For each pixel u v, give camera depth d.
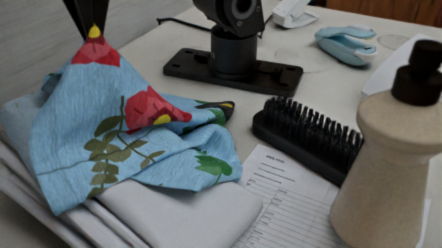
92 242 0.338
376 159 0.312
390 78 0.511
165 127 0.410
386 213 0.322
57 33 0.667
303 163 0.446
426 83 0.277
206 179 0.353
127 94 0.365
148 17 0.859
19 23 0.603
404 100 0.286
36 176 0.359
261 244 0.363
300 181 0.428
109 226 0.334
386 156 0.301
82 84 0.350
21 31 0.609
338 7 2.378
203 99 0.555
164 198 0.352
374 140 0.294
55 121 0.341
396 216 0.322
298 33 0.734
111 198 0.337
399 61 0.515
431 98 0.280
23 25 0.610
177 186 0.348
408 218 0.325
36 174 0.331
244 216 0.359
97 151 0.364
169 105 0.400
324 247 0.362
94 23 0.360
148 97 0.379
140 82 0.381
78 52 0.351
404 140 0.281
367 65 0.639
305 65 0.637
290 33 0.733
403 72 0.289
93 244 0.337
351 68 0.631
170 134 0.399
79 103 0.350
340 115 0.528
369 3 2.292
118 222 0.332
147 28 0.866
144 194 0.347
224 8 0.503
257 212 0.371
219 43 0.557
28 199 0.356
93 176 0.344
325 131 0.441
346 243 0.353
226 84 0.579
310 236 0.371
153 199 0.347
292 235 0.372
